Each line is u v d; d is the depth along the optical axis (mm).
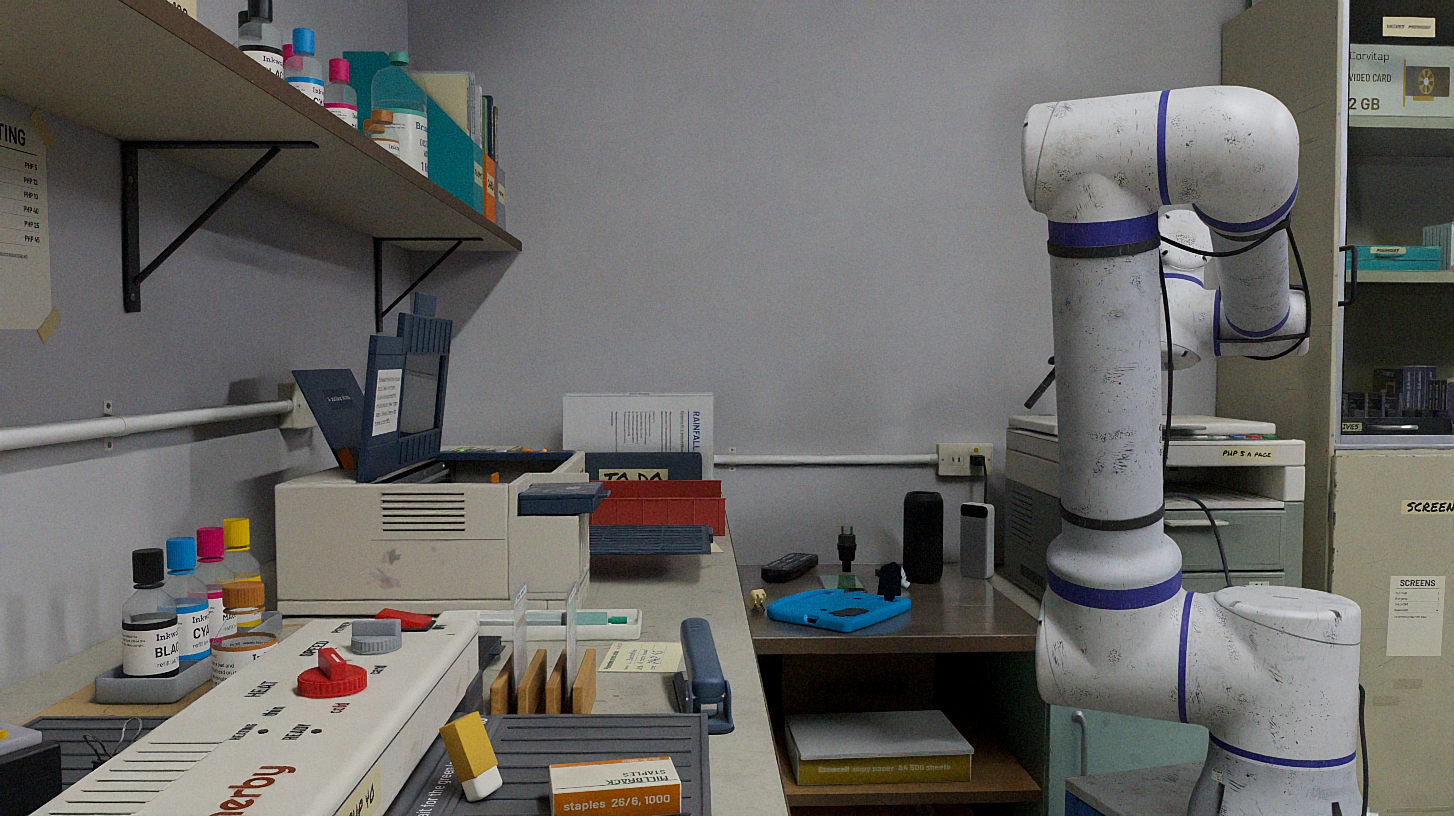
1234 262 1318
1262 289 1386
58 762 584
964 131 2358
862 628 1807
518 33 2316
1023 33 2352
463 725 601
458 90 1851
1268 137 1069
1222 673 1233
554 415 2358
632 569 1493
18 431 937
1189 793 1403
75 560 1059
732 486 2378
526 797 601
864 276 2365
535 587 1210
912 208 2362
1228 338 1592
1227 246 1282
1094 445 1235
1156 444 1241
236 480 1441
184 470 1292
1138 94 1144
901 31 2343
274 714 574
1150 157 1111
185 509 1294
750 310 2361
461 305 2340
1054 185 1169
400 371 1317
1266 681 1211
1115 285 1173
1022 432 2106
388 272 2168
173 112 1012
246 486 1474
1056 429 1924
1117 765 1789
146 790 469
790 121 2344
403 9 2274
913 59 2346
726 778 748
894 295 2370
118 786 471
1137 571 1254
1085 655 1303
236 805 455
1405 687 1972
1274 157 1078
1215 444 1839
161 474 1235
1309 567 2026
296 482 1210
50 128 1016
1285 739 1203
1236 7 2364
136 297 1163
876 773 1840
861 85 2345
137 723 722
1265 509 1909
